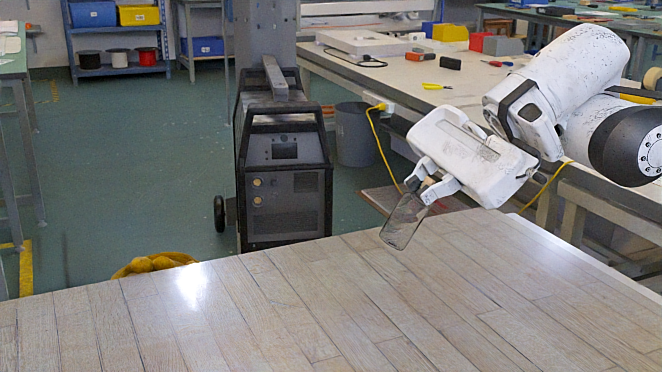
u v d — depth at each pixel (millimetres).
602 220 2740
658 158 748
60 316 1050
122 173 3888
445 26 4279
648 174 757
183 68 6744
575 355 970
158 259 1924
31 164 3059
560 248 1298
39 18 6028
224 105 5415
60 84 6048
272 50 2705
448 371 931
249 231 2228
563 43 797
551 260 1250
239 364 939
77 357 951
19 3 5919
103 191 3620
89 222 3238
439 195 798
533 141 770
